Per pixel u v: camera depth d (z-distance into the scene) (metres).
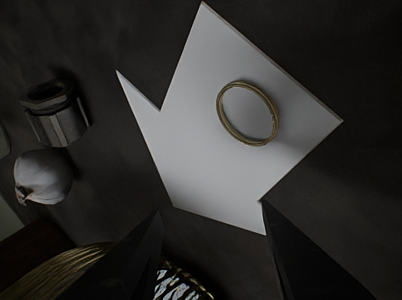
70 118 0.237
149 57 0.180
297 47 0.128
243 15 0.134
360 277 0.173
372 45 0.112
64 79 0.247
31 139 0.356
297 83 0.135
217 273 0.265
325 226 0.169
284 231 0.119
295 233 0.117
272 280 0.223
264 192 0.181
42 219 0.494
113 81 0.212
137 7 0.166
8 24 0.254
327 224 0.167
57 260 0.263
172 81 0.178
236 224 0.212
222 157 0.186
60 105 0.231
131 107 0.213
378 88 0.118
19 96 0.314
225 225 0.222
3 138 0.414
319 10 0.116
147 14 0.165
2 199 0.615
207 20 0.145
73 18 0.202
